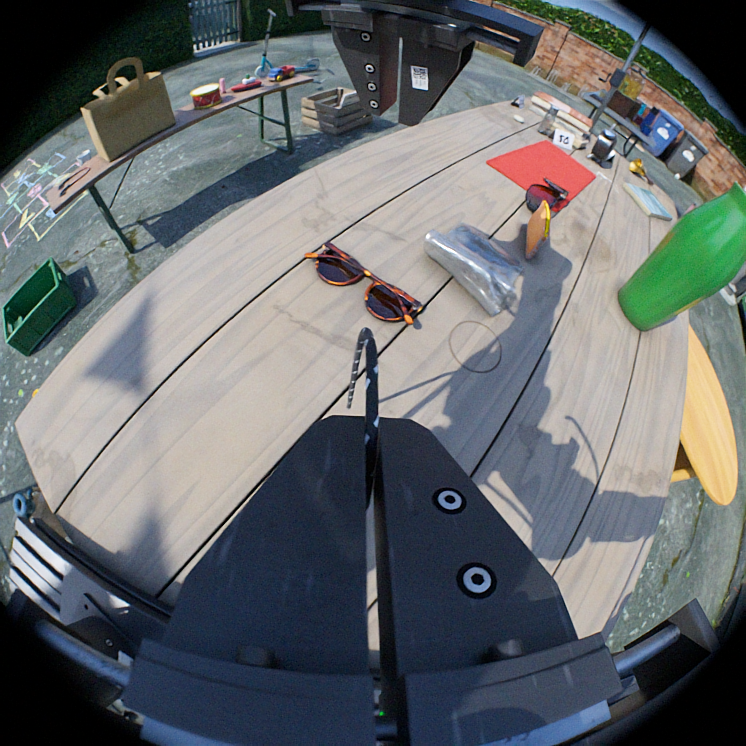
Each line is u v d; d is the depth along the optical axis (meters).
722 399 0.829
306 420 0.291
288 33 3.590
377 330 0.338
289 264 0.357
